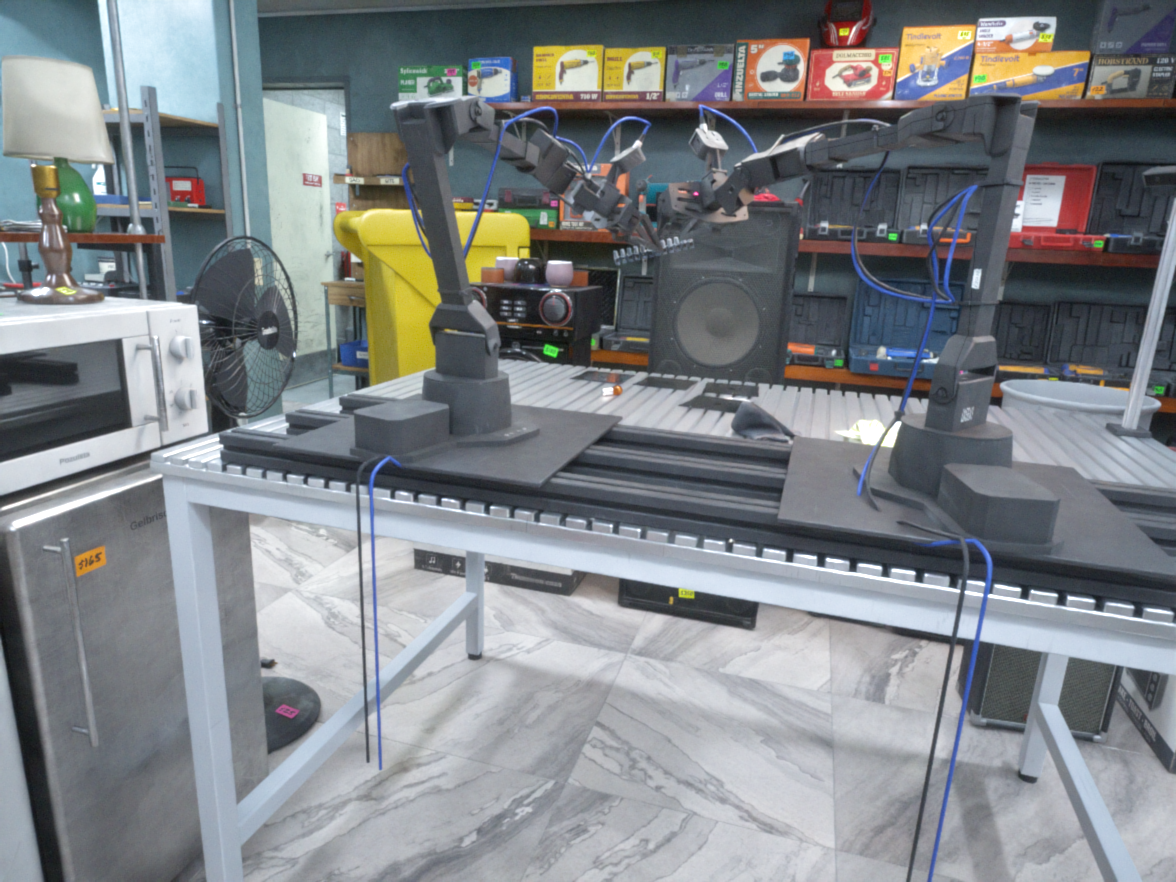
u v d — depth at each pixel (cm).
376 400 130.8
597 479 93.6
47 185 127.9
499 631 241.5
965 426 89.7
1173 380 351.2
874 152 96.2
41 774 114.4
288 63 457.2
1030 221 364.1
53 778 114.5
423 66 395.9
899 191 374.2
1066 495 93.3
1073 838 166.0
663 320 239.0
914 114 85.6
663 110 376.2
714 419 145.4
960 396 87.0
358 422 96.4
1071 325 368.7
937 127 83.8
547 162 116.1
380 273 341.4
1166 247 139.0
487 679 215.4
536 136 114.9
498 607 256.9
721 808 170.3
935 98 333.6
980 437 86.0
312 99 597.8
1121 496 98.8
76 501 113.6
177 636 134.8
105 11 309.0
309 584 267.4
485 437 104.7
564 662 225.6
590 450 106.1
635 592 261.5
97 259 434.9
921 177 373.6
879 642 244.9
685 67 359.7
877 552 82.3
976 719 202.1
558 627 245.5
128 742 127.0
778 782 179.3
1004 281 372.1
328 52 448.3
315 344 604.6
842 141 96.1
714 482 101.3
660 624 250.3
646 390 170.2
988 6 351.0
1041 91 322.0
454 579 276.0
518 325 250.5
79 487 120.0
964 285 376.2
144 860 133.4
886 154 95.9
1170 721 189.8
